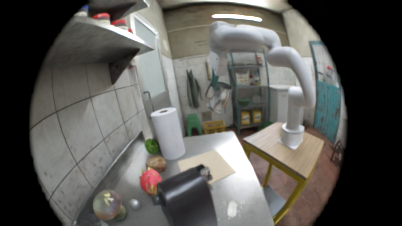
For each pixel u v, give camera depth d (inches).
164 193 6.78
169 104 69.21
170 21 75.80
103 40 9.51
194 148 26.73
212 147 25.78
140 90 35.58
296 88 14.42
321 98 51.30
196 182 7.46
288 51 9.45
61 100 9.54
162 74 62.98
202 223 7.53
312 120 67.22
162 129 21.84
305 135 18.84
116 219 10.63
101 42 9.74
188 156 24.38
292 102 15.97
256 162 59.06
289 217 23.11
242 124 93.33
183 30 79.13
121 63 20.07
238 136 88.69
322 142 14.04
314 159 12.04
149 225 11.08
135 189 17.39
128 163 23.74
